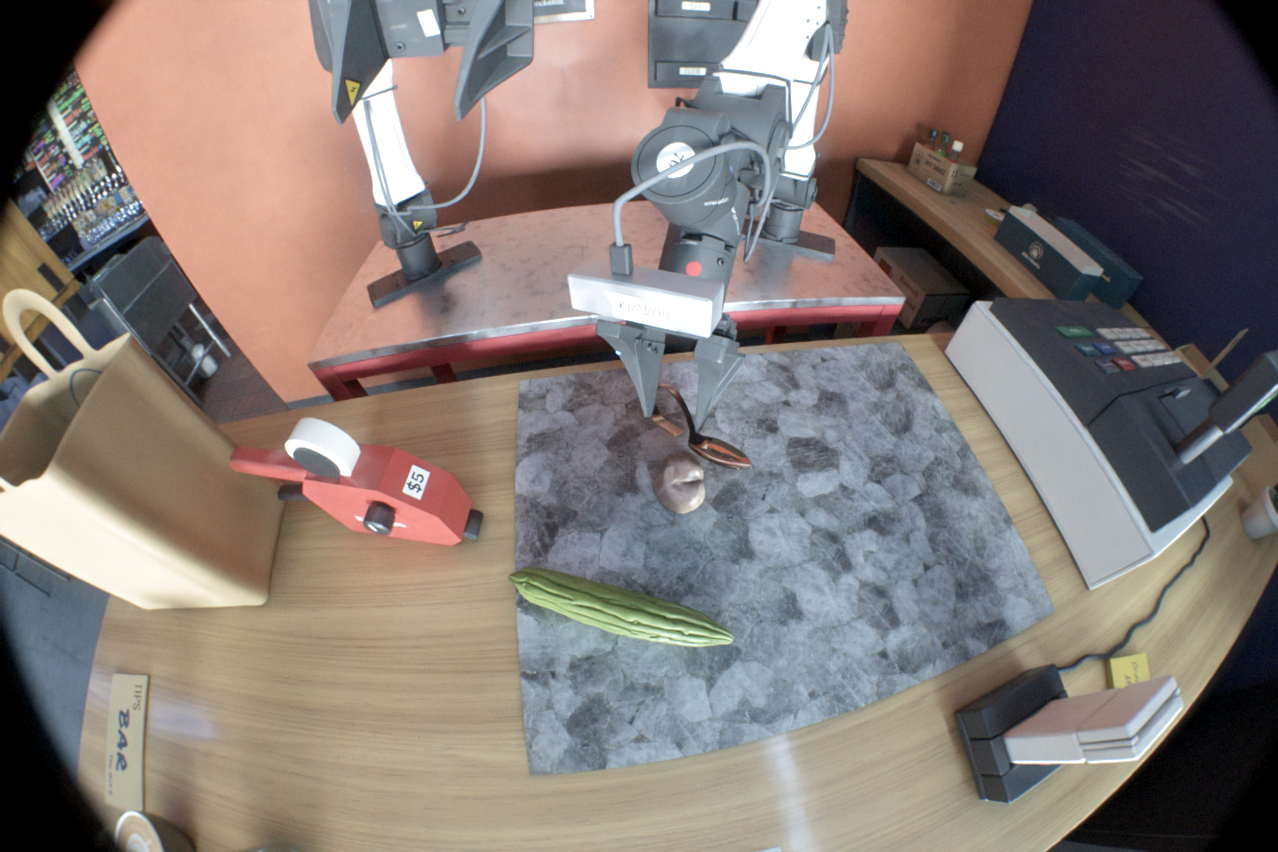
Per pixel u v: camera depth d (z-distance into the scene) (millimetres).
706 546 374
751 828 228
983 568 352
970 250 843
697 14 777
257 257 1009
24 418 137
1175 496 232
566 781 249
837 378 511
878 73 962
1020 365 418
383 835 198
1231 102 300
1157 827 253
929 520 389
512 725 273
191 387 1728
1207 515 367
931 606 333
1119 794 416
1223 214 436
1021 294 723
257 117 690
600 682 297
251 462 293
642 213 735
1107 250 718
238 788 185
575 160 1097
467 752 254
